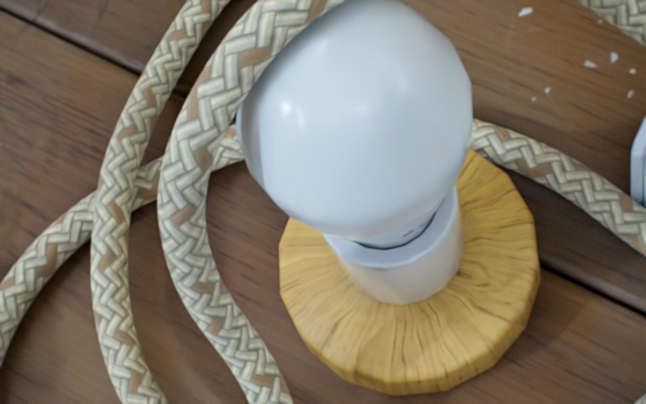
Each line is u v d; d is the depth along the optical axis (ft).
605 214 1.340
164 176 1.046
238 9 1.569
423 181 1.041
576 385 1.310
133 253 1.463
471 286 1.310
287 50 1.013
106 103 1.550
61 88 1.571
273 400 1.238
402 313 1.311
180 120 1.022
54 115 1.557
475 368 1.317
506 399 1.317
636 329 1.321
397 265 1.217
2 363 1.438
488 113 1.451
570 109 1.434
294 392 1.362
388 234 1.119
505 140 1.388
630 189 1.383
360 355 1.311
